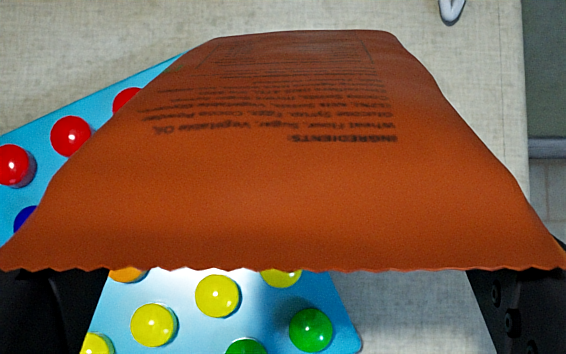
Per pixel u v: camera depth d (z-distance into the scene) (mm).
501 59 333
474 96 331
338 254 95
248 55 172
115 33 337
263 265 92
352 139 113
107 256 95
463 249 95
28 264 93
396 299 318
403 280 319
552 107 973
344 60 159
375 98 126
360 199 105
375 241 99
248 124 117
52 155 311
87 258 94
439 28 336
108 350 292
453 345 315
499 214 102
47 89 334
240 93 130
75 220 104
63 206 106
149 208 106
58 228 103
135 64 335
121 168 112
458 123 120
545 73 826
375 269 91
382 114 120
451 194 105
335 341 301
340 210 104
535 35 706
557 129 1099
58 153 302
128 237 101
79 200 107
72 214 105
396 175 108
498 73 332
